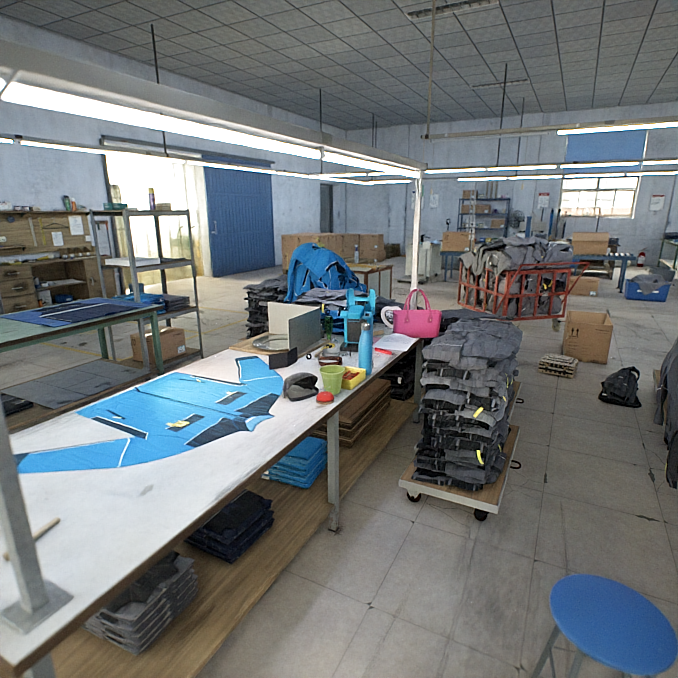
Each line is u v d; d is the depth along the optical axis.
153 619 1.434
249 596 1.620
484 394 2.070
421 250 9.654
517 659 1.557
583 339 4.526
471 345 2.154
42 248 6.885
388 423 2.926
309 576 1.911
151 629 1.434
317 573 1.927
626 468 2.699
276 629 1.671
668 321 6.206
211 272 10.341
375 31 6.667
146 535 1.151
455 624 1.689
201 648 1.429
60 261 6.697
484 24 6.425
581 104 11.375
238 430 1.691
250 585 1.668
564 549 2.059
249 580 1.690
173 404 1.913
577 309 6.961
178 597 1.521
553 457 2.821
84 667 1.370
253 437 1.644
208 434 1.659
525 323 6.120
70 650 1.424
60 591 0.976
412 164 2.553
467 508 2.343
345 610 1.749
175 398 1.974
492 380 2.061
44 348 5.076
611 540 2.114
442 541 2.111
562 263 5.107
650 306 7.159
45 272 6.997
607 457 2.819
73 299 7.399
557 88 9.855
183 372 2.303
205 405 1.903
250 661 1.553
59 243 7.102
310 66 8.289
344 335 2.715
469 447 2.167
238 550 1.787
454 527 2.203
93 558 1.075
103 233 7.783
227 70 8.513
